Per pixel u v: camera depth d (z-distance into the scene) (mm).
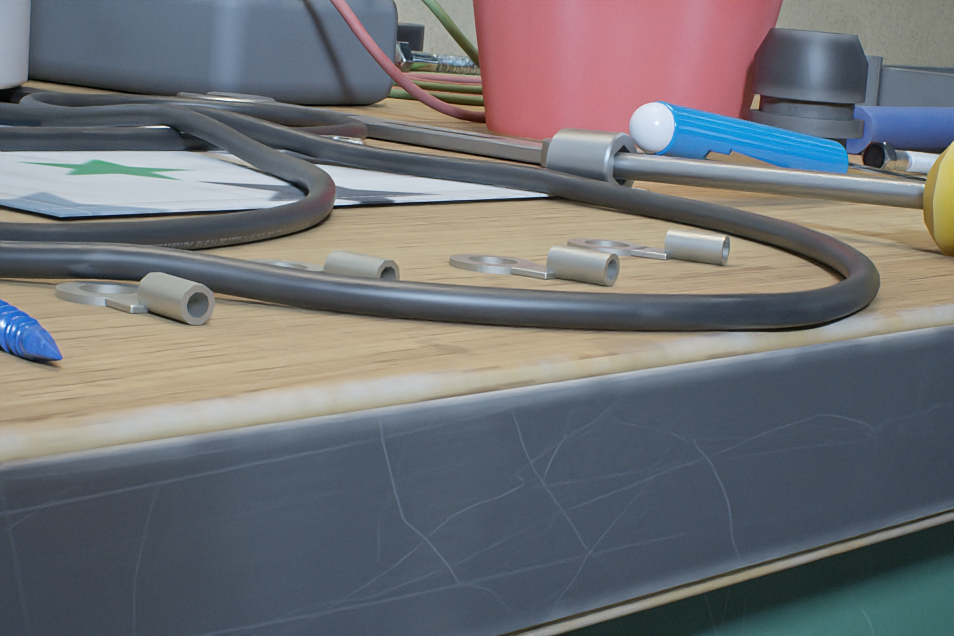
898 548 437
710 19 646
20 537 231
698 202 476
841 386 356
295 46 736
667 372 318
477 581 291
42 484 232
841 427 358
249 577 258
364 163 525
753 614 399
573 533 306
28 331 267
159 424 247
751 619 399
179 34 723
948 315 386
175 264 323
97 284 324
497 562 294
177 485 247
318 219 419
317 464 264
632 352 315
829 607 420
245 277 322
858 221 519
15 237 348
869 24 1761
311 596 267
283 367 277
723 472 333
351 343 299
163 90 732
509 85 664
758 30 662
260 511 258
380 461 273
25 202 412
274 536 260
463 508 286
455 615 289
